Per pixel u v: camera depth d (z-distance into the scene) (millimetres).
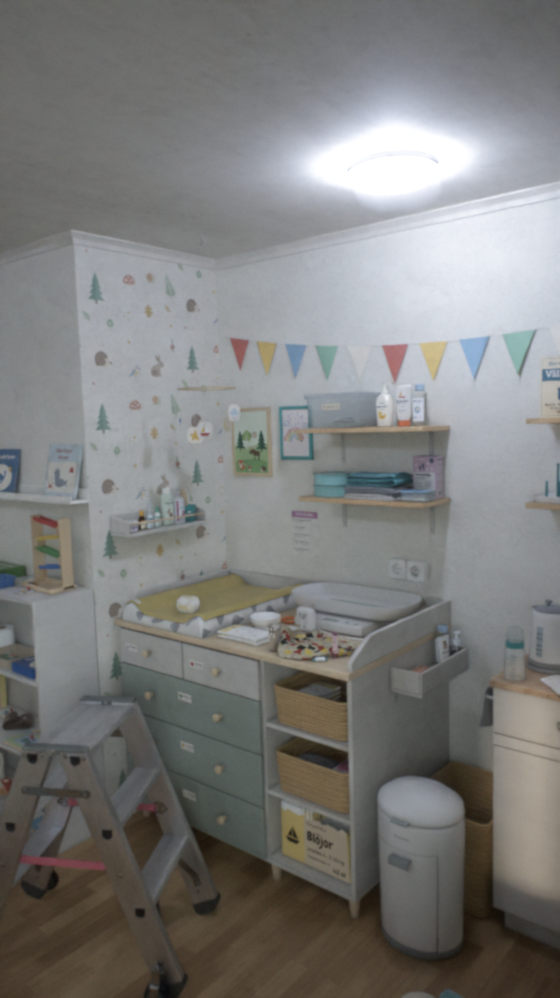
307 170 2296
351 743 2464
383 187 2264
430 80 1704
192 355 3480
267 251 3320
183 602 3062
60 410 3134
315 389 3262
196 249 3302
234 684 2767
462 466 2855
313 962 2378
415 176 2201
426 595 3013
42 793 2237
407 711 2734
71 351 3043
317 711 2569
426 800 2359
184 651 2927
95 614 3124
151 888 2313
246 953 2428
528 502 2500
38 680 2911
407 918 2375
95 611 3123
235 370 3552
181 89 1711
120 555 3210
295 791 2681
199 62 1585
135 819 3271
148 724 3120
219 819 2846
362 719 2501
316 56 1574
